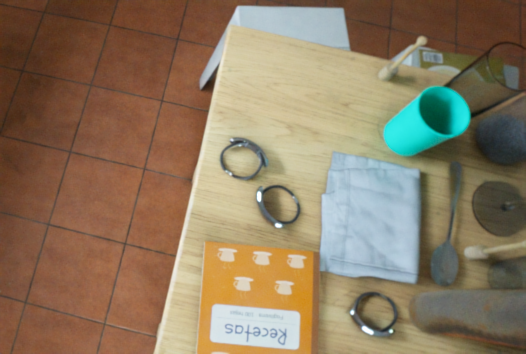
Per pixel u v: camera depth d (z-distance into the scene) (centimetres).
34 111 148.6
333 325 59.9
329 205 63.5
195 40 155.1
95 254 136.3
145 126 146.9
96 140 145.8
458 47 154.0
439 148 66.3
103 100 149.4
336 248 61.8
